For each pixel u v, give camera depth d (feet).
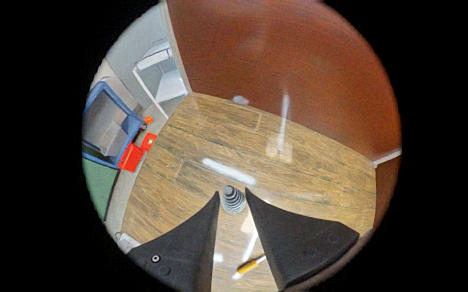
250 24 0.590
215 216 0.212
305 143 1.340
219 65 1.058
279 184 1.108
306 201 1.029
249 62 0.934
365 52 0.345
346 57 0.490
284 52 0.727
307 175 1.160
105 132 2.599
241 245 0.817
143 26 1.863
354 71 0.536
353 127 1.020
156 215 0.850
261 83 1.122
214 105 1.501
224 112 1.456
